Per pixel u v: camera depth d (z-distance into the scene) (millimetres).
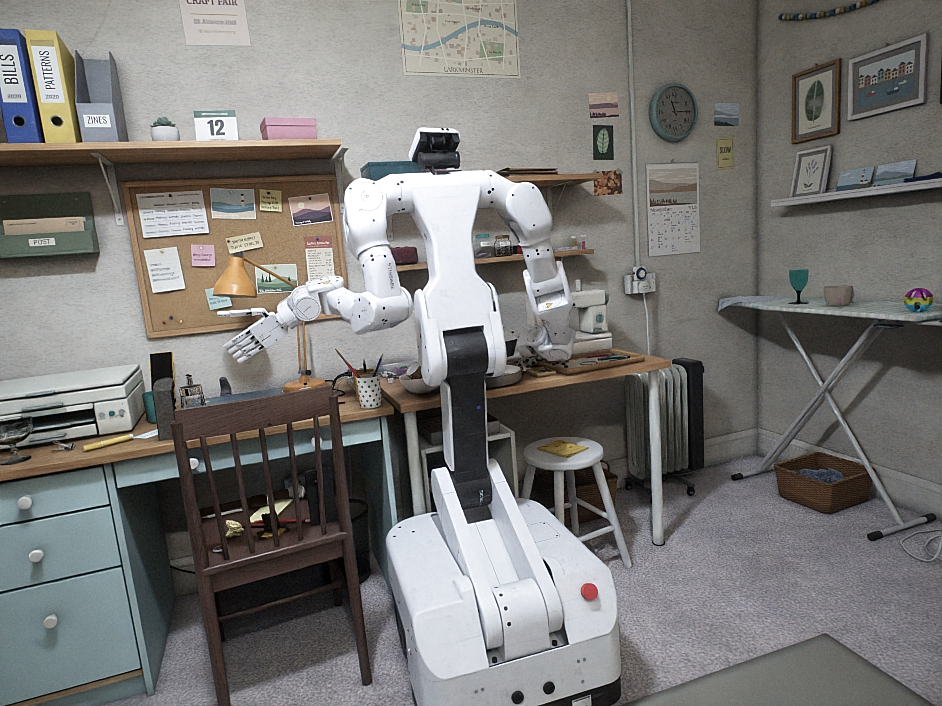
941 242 2211
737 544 2276
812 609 1857
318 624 1988
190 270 2116
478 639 1380
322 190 2237
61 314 2008
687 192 2818
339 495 1612
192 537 1471
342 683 1701
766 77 2830
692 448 2743
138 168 2032
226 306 2165
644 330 2838
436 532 1757
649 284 2770
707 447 3042
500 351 1603
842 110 2501
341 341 2346
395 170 2138
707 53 2766
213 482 1463
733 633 1776
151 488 2060
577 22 2522
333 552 1643
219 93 2089
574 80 2551
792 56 2687
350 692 1663
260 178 2154
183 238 2095
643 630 1823
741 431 3127
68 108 1729
